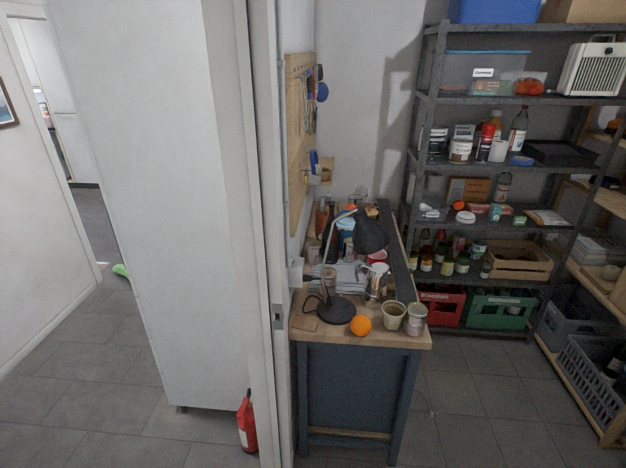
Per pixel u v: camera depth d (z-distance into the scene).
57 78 4.323
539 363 2.238
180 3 0.959
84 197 4.807
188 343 1.647
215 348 1.646
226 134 0.844
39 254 2.391
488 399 2.010
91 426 1.875
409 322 1.255
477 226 1.982
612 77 1.586
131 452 1.753
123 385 2.104
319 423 1.671
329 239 1.222
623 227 2.142
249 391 1.669
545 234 2.333
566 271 2.528
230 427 1.868
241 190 0.914
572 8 1.513
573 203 2.273
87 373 2.184
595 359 2.130
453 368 2.206
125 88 1.088
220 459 1.721
